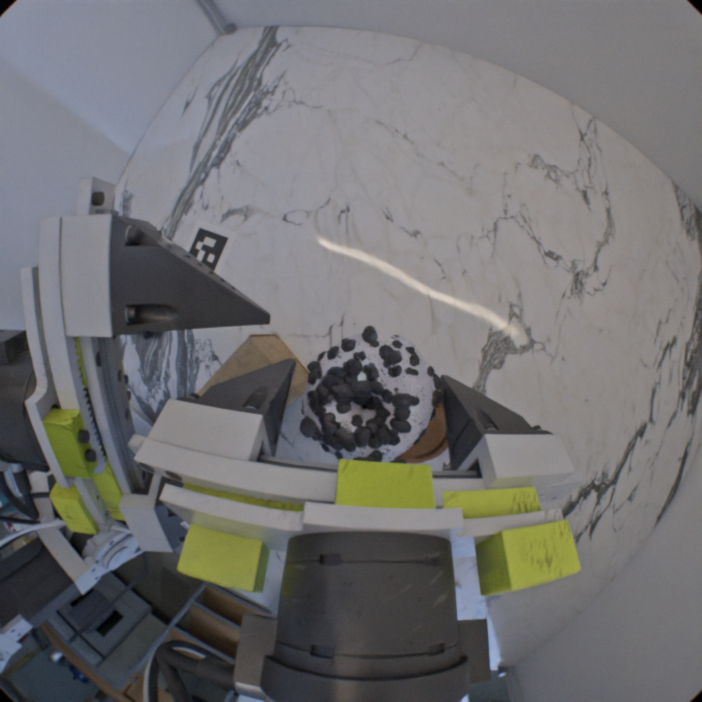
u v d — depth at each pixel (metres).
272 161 0.315
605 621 0.227
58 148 0.214
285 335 0.327
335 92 0.295
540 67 0.216
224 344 0.340
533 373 0.288
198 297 0.096
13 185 0.174
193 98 0.327
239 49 0.309
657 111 0.147
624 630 0.181
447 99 0.275
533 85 0.249
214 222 0.332
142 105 0.301
